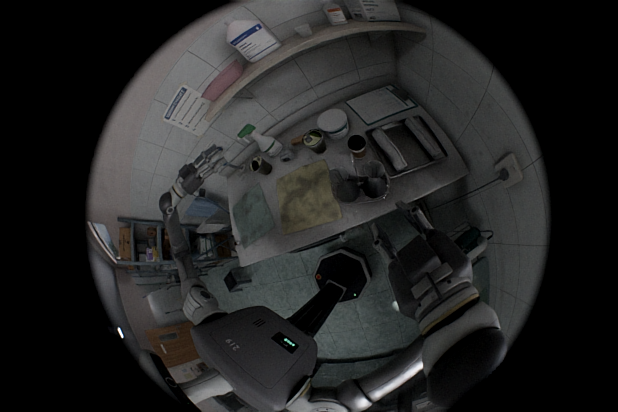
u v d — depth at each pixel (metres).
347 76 0.474
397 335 1.081
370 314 1.243
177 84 0.182
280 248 0.652
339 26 0.141
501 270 0.228
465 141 0.327
